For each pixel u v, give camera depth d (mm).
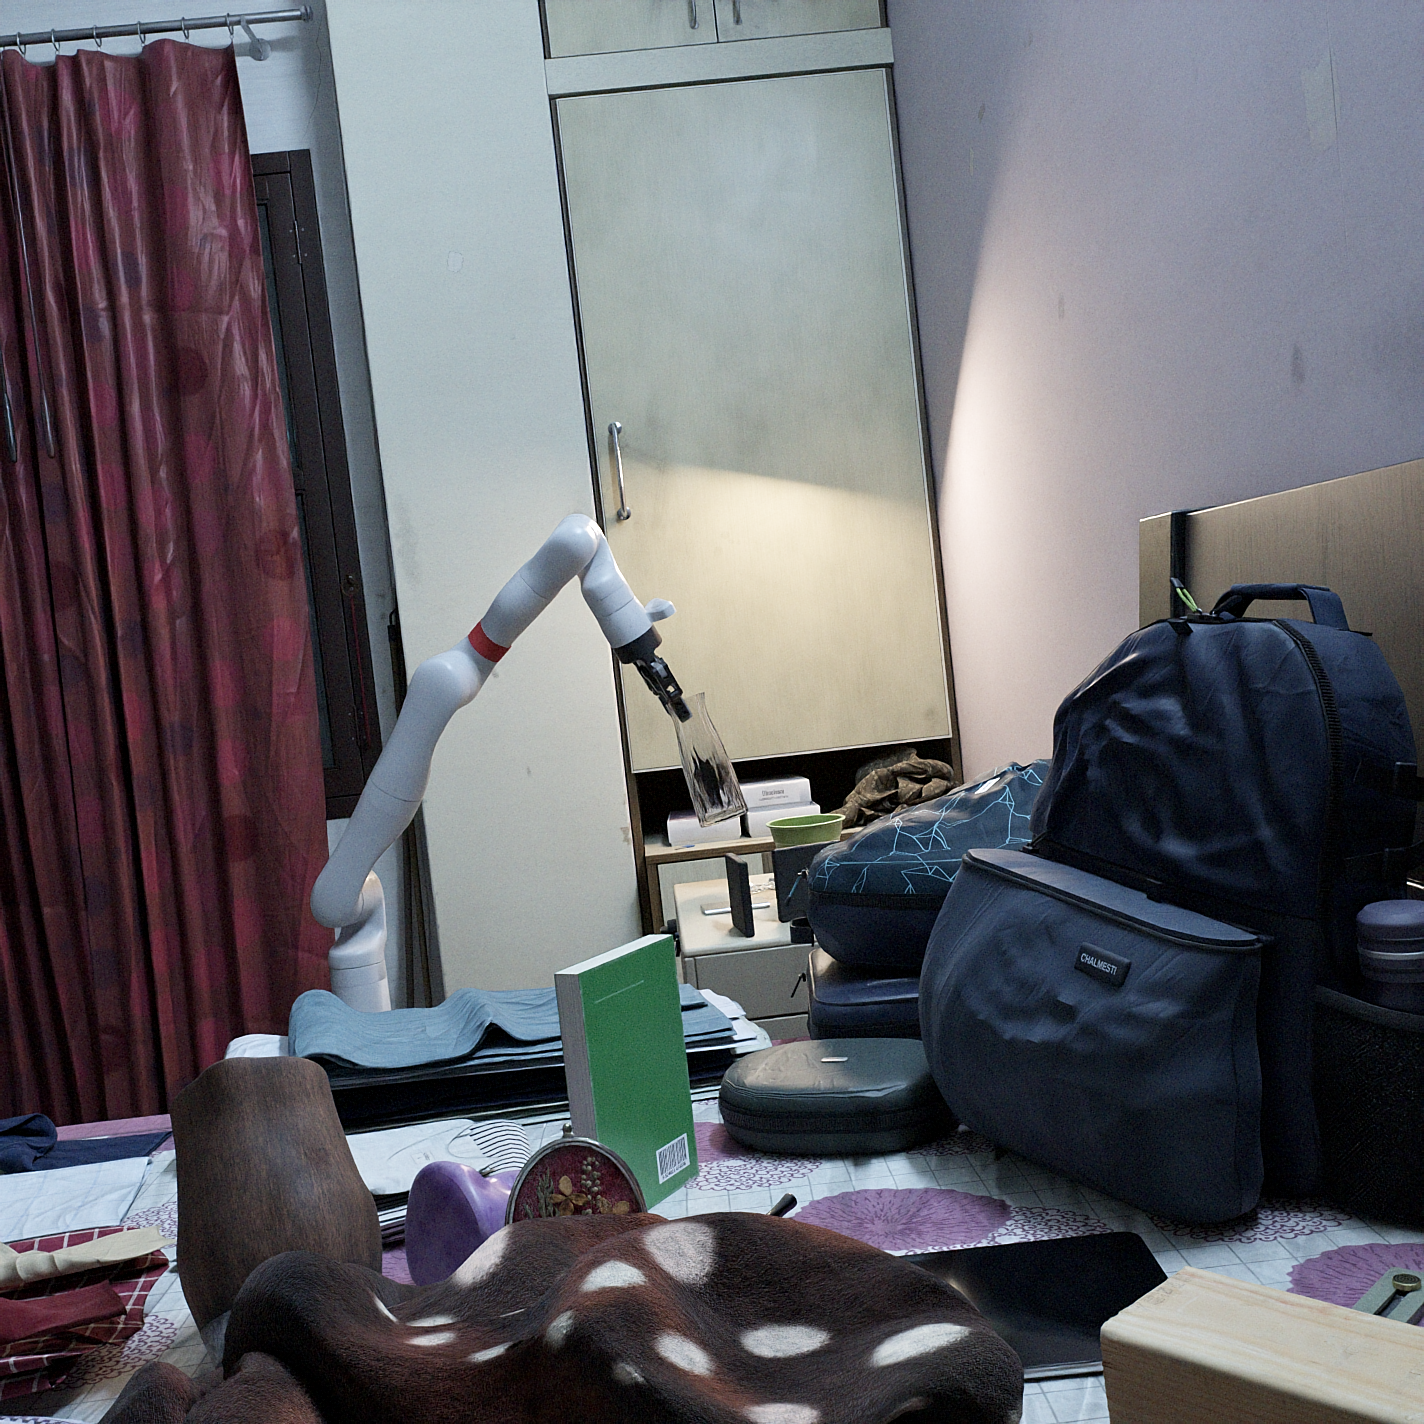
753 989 1976
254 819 3230
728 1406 563
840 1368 602
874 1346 612
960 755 3271
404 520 3157
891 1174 1261
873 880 1552
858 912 1559
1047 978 1141
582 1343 588
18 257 3147
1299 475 1494
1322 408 1430
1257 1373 712
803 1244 670
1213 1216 1066
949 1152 1297
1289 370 1491
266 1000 3267
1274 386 1528
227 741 3210
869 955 1564
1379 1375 696
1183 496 1808
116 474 3194
